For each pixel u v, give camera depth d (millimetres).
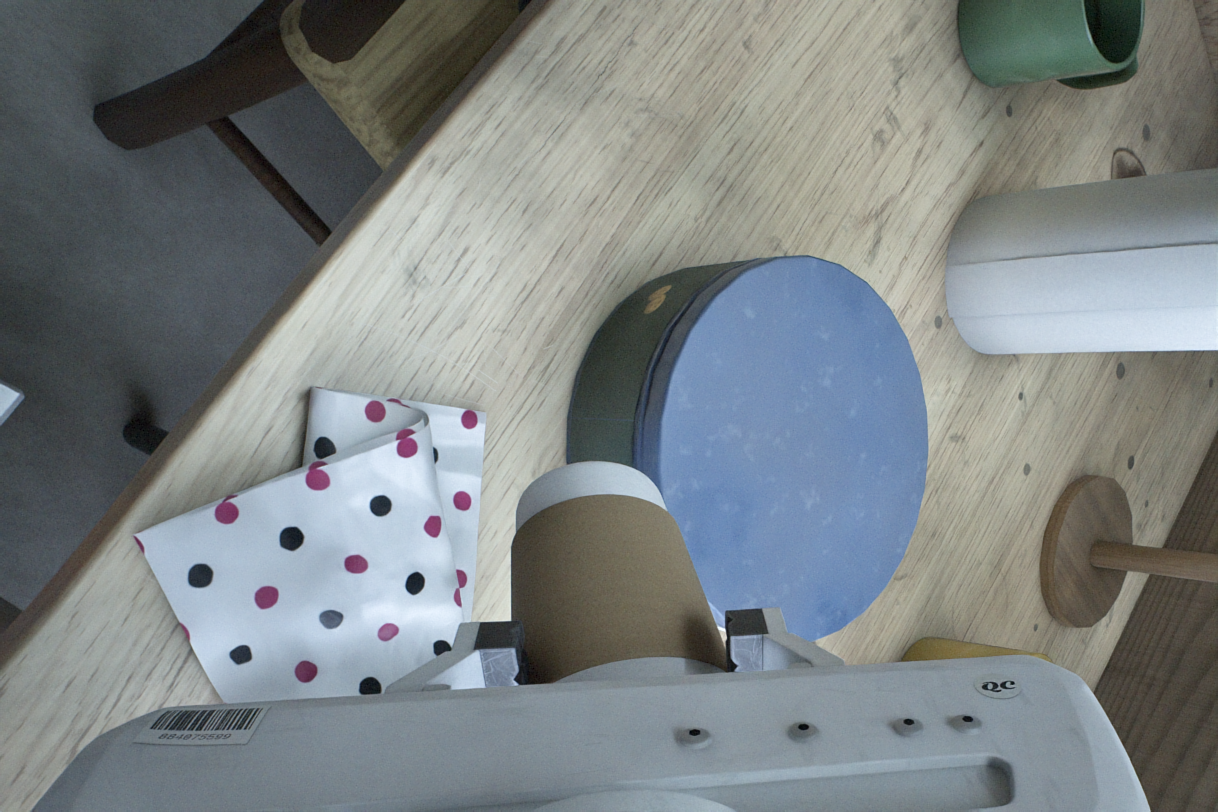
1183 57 832
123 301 936
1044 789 181
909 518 567
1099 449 853
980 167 668
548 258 460
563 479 283
